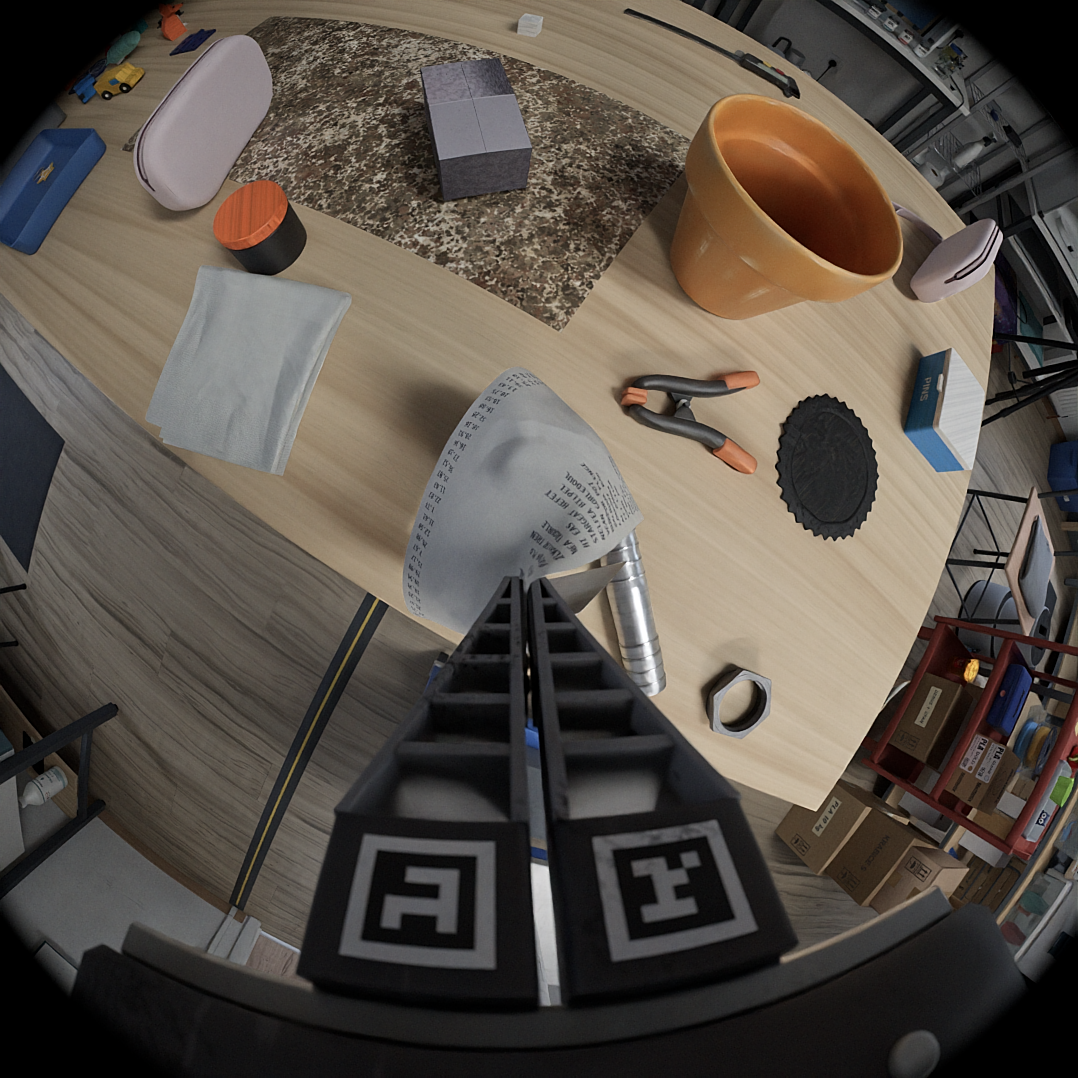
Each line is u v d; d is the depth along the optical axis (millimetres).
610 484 145
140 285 231
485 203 266
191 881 1065
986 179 867
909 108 831
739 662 307
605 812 66
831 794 1233
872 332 313
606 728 73
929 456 320
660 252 285
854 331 310
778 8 763
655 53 274
